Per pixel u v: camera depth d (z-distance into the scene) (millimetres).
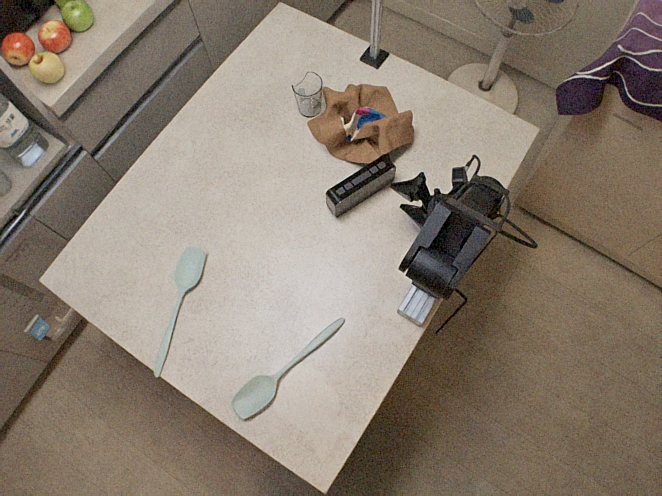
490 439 1641
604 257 1860
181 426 1664
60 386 1709
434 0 2111
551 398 1684
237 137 1237
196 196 1181
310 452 982
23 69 1141
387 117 1129
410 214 1084
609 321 1774
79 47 1159
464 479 1598
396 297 1092
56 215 1329
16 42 1080
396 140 1159
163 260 1126
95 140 1318
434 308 1082
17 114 1081
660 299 1799
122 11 1197
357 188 1093
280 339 1062
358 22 2269
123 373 1727
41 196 1257
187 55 1480
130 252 1134
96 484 1594
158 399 1695
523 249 1874
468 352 1744
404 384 1709
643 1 1094
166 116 1541
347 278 1108
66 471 1608
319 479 964
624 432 1637
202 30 1465
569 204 1703
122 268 1120
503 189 864
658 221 1497
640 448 1617
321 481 963
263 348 1056
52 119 1169
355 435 993
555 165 1577
